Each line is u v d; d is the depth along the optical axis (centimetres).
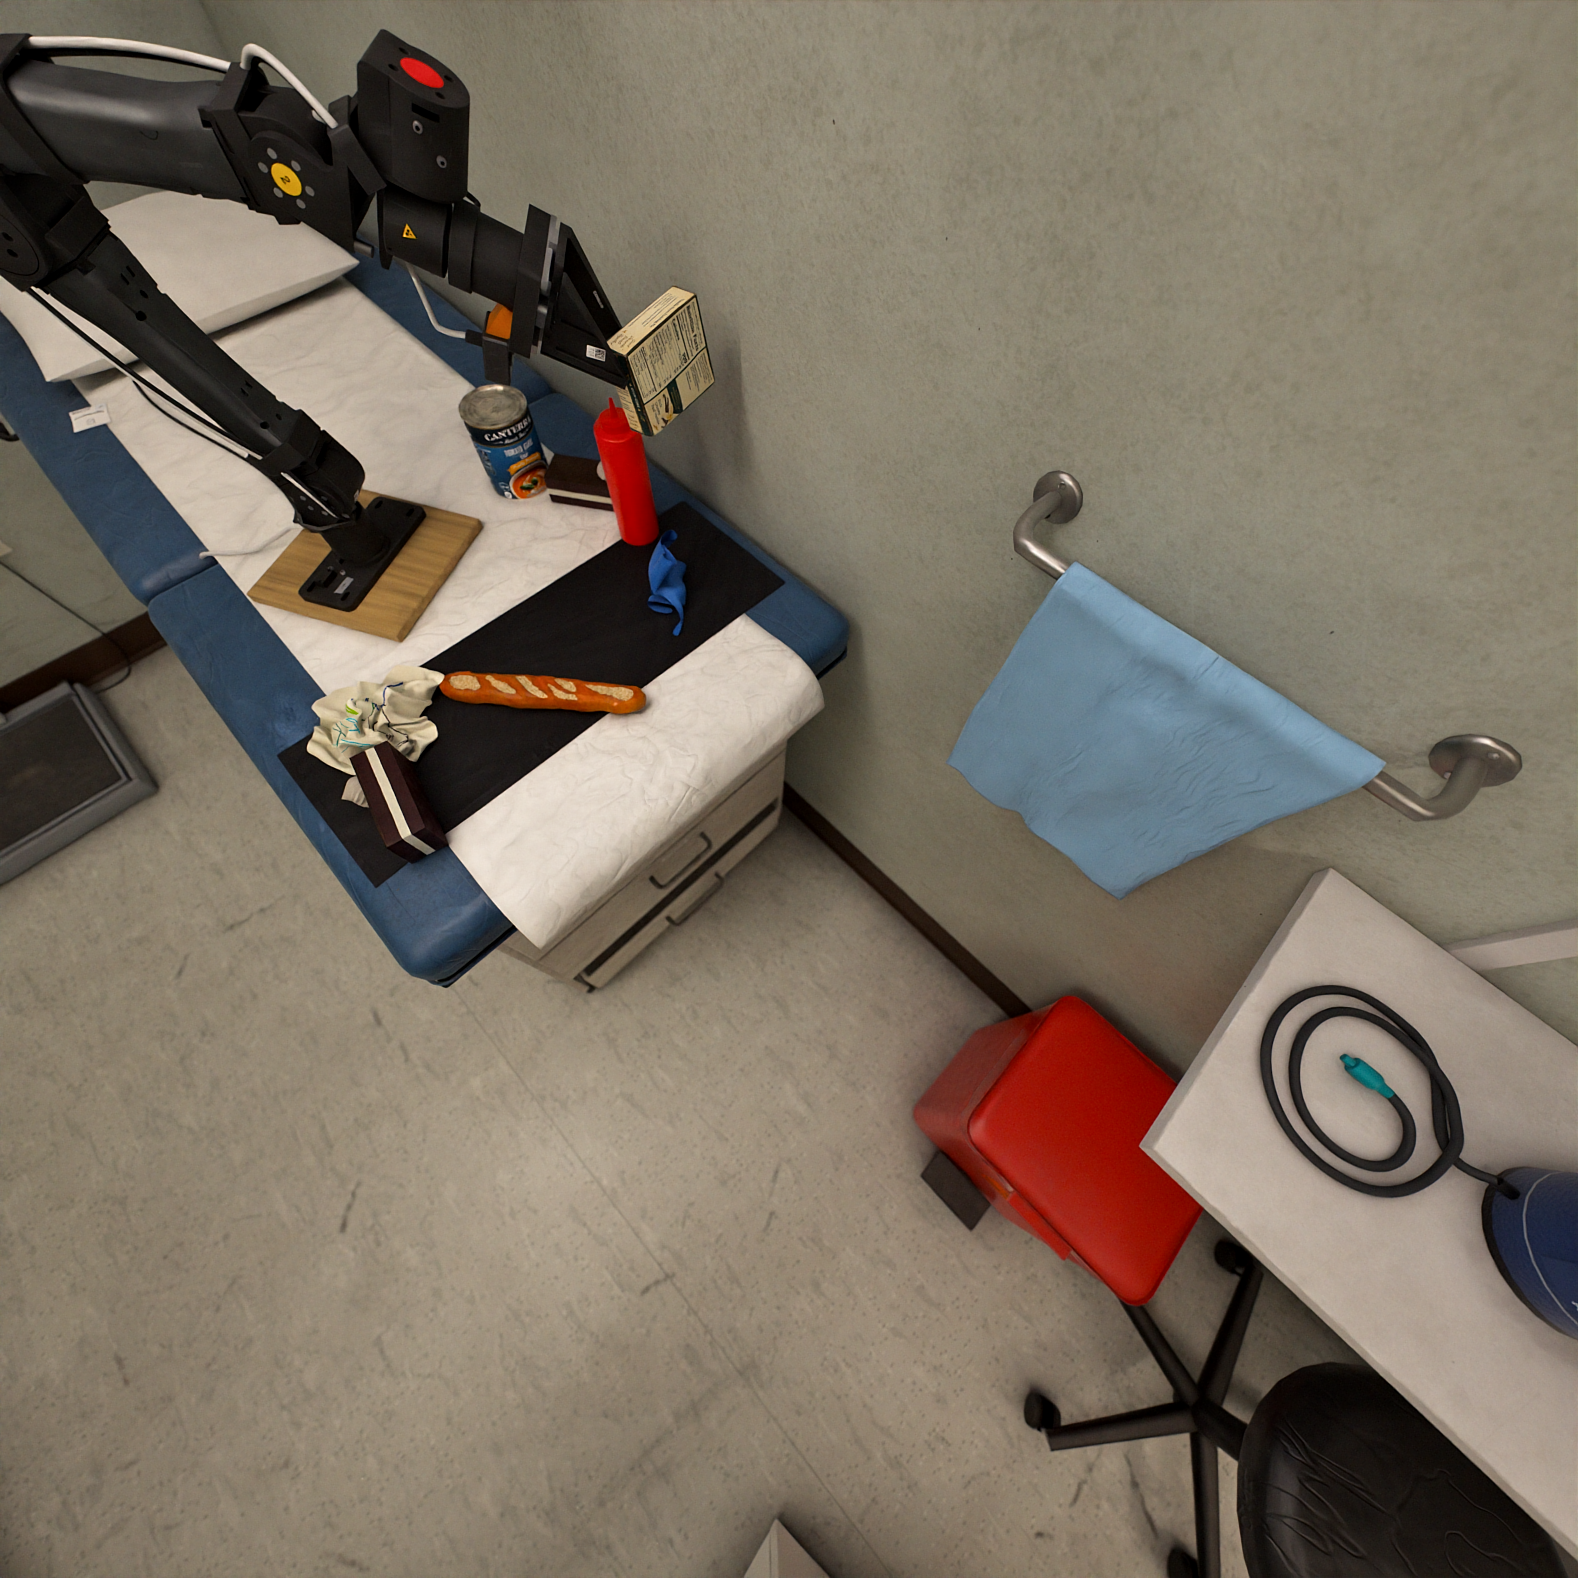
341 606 77.6
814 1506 105.9
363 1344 112.8
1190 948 80.6
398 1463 106.4
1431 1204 45.5
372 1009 136.8
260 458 65.5
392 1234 119.9
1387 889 55.3
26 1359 110.4
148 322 55.4
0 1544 100.8
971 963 139.1
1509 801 44.2
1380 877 55.1
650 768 71.5
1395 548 39.9
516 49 66.2
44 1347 111.2
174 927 142.8
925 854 121.0
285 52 102.1
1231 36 31.6
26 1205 119.9
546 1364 112.5
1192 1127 47.1
